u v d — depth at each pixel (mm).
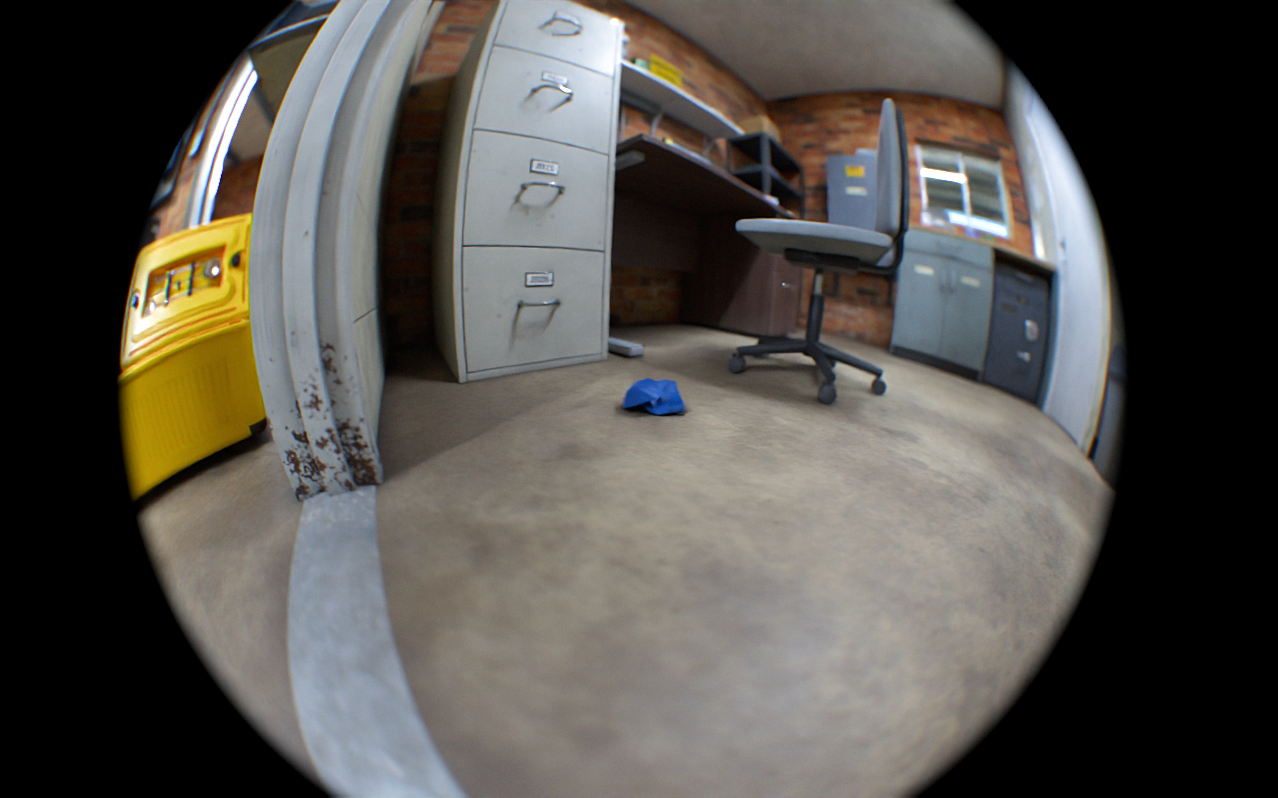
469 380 757
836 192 1820
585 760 90
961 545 199
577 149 743
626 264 1522
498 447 461
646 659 171
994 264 845
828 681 124
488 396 666
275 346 204
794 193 2210
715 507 350
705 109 1433
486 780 59
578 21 541
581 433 525
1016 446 372
